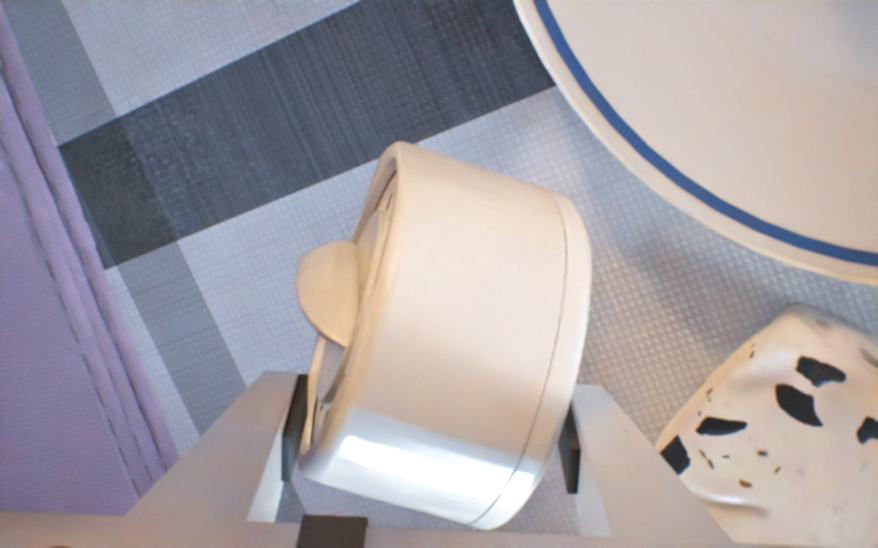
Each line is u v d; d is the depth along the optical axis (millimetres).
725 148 335
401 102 379
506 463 264
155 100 412
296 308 415
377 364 258
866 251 326
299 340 418
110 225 433
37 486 478
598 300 375
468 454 264
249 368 429
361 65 380
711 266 358
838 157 327
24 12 421
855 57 322
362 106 384
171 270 429
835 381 330
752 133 332
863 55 321
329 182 396
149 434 451
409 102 378
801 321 340
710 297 361
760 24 328
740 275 356
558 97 361
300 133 395
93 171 429
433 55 371
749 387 340
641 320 371
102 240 436
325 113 390
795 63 327
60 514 166
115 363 447
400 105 380
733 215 336
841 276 329
